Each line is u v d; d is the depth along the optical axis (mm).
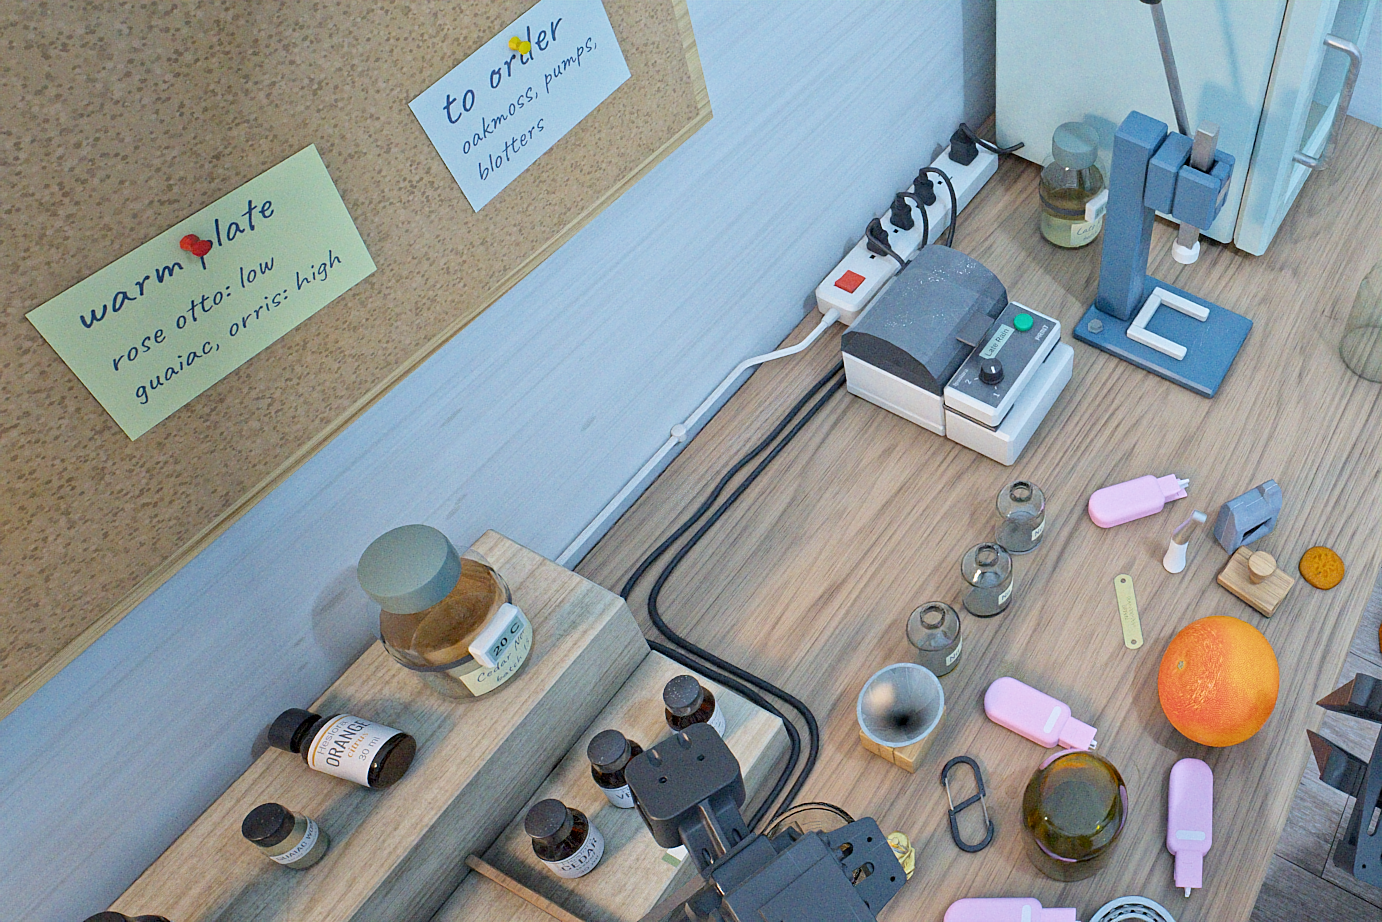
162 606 652
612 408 966
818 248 1180
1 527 543
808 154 1091
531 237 784
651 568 987
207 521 642
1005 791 913
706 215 980
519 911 774
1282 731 974
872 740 895
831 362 1145
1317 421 1183
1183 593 1041
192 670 687
